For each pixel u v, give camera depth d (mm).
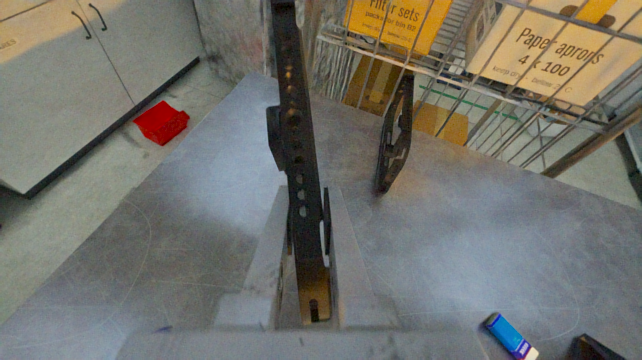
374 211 463
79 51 1261
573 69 617
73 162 1492
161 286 357
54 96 1234
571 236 484
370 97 1178
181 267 374
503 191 524
